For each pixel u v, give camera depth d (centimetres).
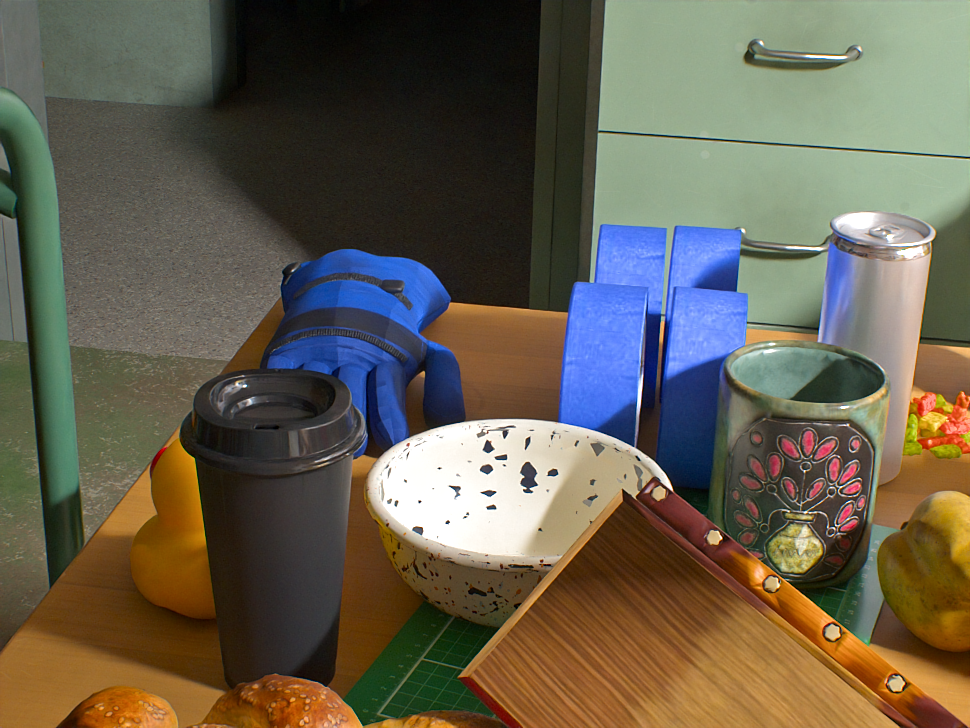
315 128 445.1
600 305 94.7
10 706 78.3
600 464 92.1
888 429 98.6
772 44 222.2
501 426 93.0
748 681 64.9
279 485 73.3
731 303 95.5
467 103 472.5
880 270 94.4
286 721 66.3
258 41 535.4
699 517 70.0
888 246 93.7
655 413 109.4
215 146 427.4
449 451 92.5
